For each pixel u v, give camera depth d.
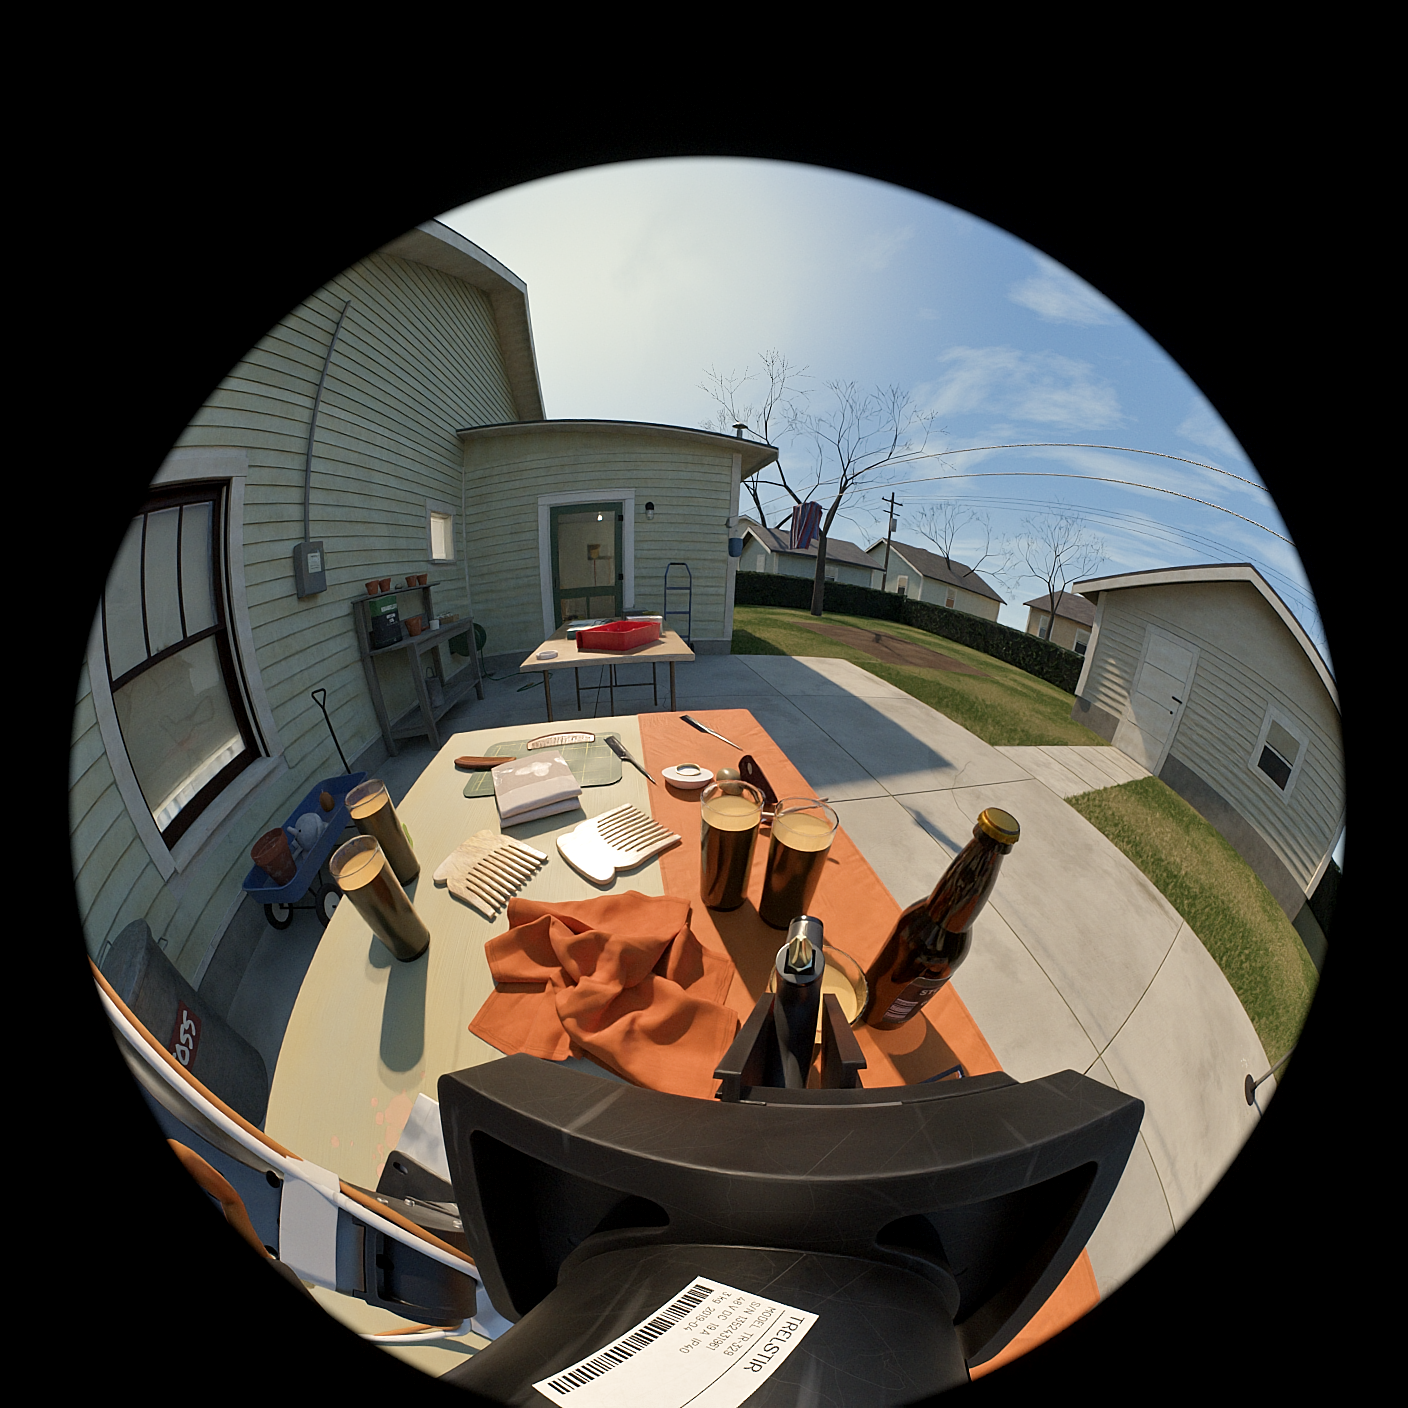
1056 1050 0.730
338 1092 0.163
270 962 0.763
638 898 0.420
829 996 0.114
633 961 0.319
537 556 3.634
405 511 1.934
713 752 0.741
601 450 3.063
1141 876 1.364
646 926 0.387
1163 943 0.915
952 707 3.726
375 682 1.941
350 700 1.759
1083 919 1.188
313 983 0.245
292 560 0.923
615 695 3.306
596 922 0.386
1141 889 1.273
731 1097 0.050
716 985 0.335
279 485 0.562
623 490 3.408
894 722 3.095
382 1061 0.210
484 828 0.514
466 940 0.350
